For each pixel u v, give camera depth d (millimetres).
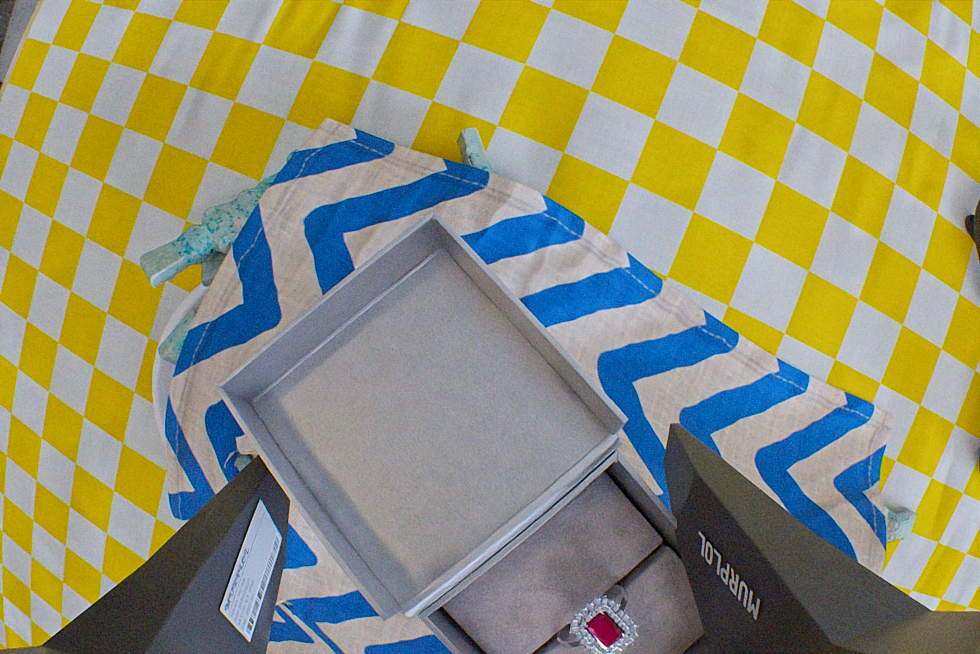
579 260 215
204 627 75
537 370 111
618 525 118
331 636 211
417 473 107
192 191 237
